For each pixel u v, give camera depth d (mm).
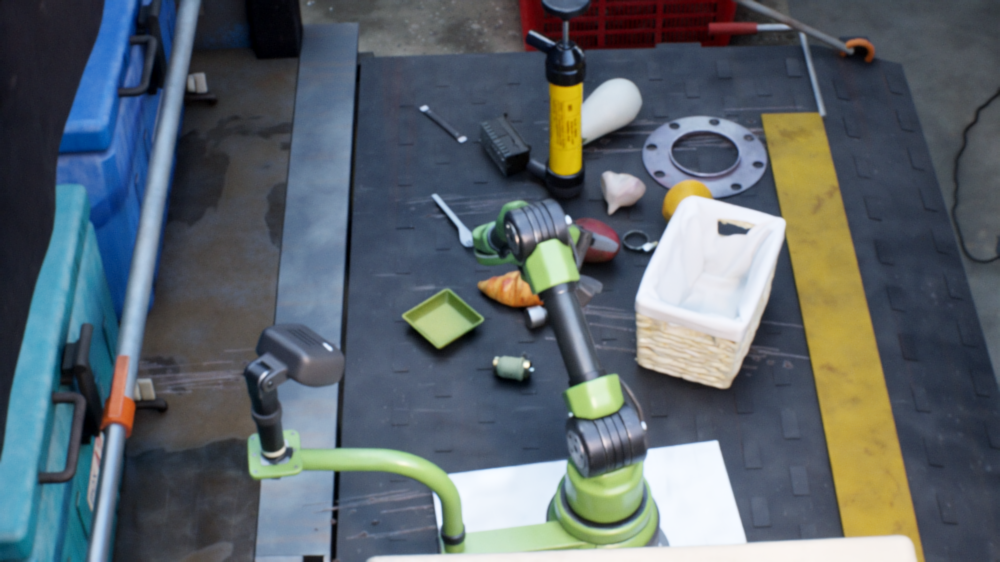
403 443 2411
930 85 4106
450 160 2826
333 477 2372
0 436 1351
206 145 2868
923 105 4053
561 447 2399
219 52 3046
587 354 2021
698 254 2555
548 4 2483
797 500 2323
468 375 2497
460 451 2399
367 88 2963
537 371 2500
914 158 2860
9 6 1449
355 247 2688
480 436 2417
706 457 2365
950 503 2320
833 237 2671
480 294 2609
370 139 2868
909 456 2370
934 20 4289
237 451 2406
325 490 2355
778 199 2740
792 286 2607
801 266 2628
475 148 2846
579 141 2676
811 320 2548
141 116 2554
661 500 2316
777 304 2582
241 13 3000
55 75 1612
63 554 2002
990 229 3750
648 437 2408
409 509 2330
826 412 2423
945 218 2769
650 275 2427
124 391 2068
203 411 2459
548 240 2032
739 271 2552
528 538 2100
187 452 2406
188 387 2492
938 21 4286
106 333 2301
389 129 2885
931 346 2539
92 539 1919
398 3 4377
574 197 2757
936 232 2734
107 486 1972
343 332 2636
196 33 3028
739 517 2306
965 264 3675
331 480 2367
